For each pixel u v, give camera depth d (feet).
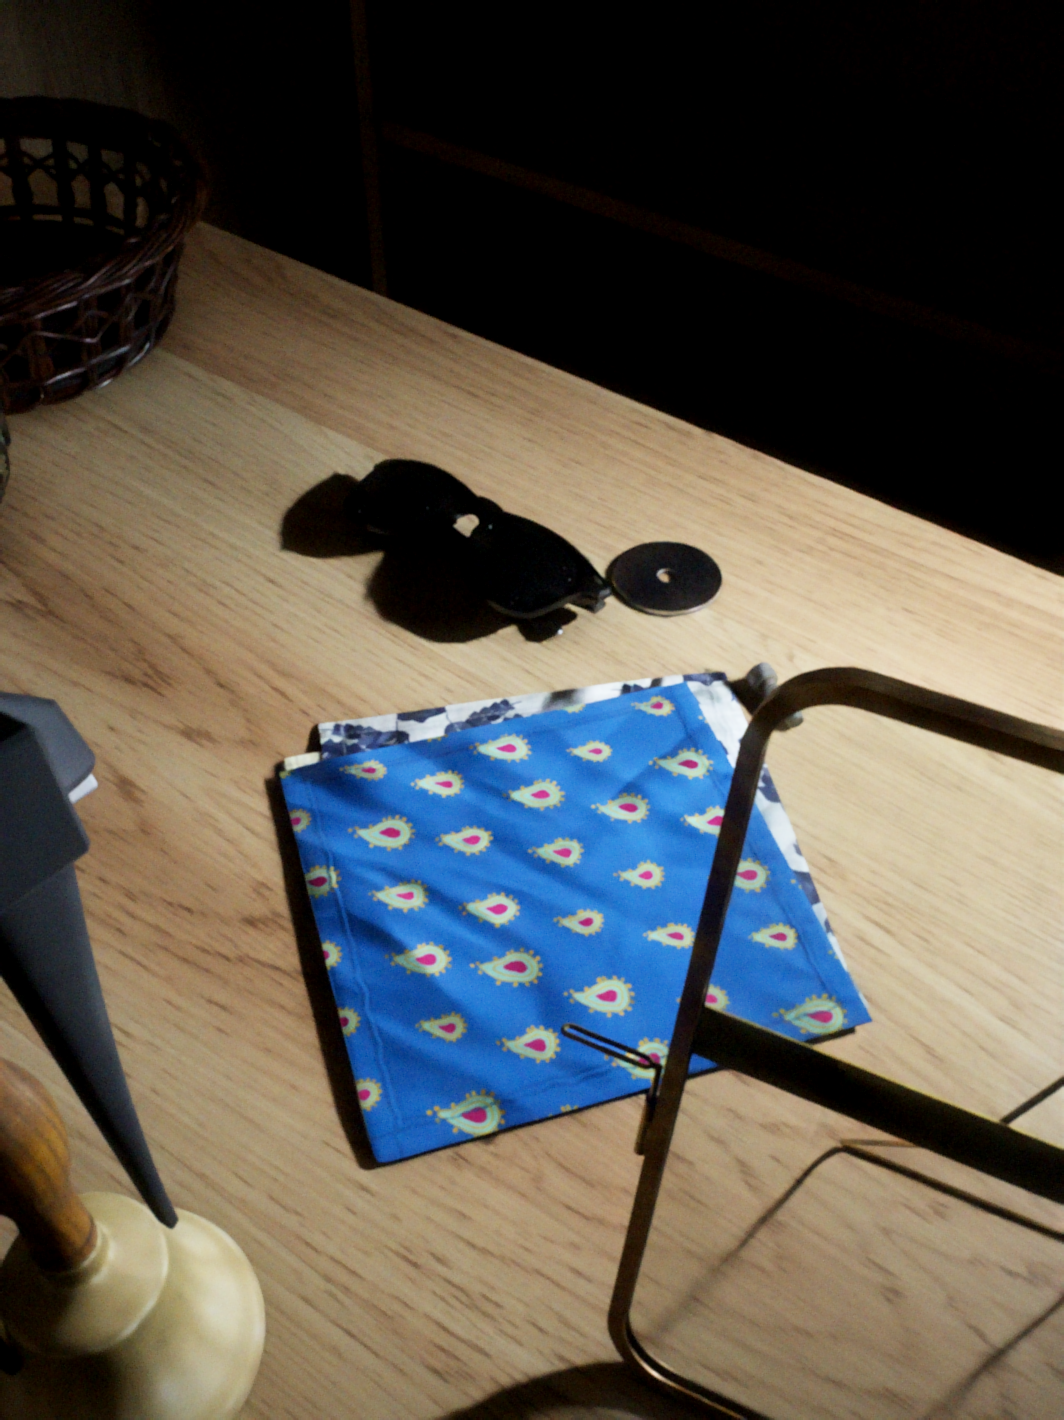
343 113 4.554
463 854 1.758
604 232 4.858
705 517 2.244
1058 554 3.934
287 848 1.783
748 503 2.269
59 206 2.809
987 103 3.818
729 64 4.199
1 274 2.691
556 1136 1.514
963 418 4.384
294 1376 1.344
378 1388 1.337
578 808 1.810
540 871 1.741
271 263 2.793
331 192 4.668
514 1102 1.529
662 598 2.098
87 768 1.205
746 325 4.722
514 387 2.496
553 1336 1.370
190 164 2.534
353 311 2.670
